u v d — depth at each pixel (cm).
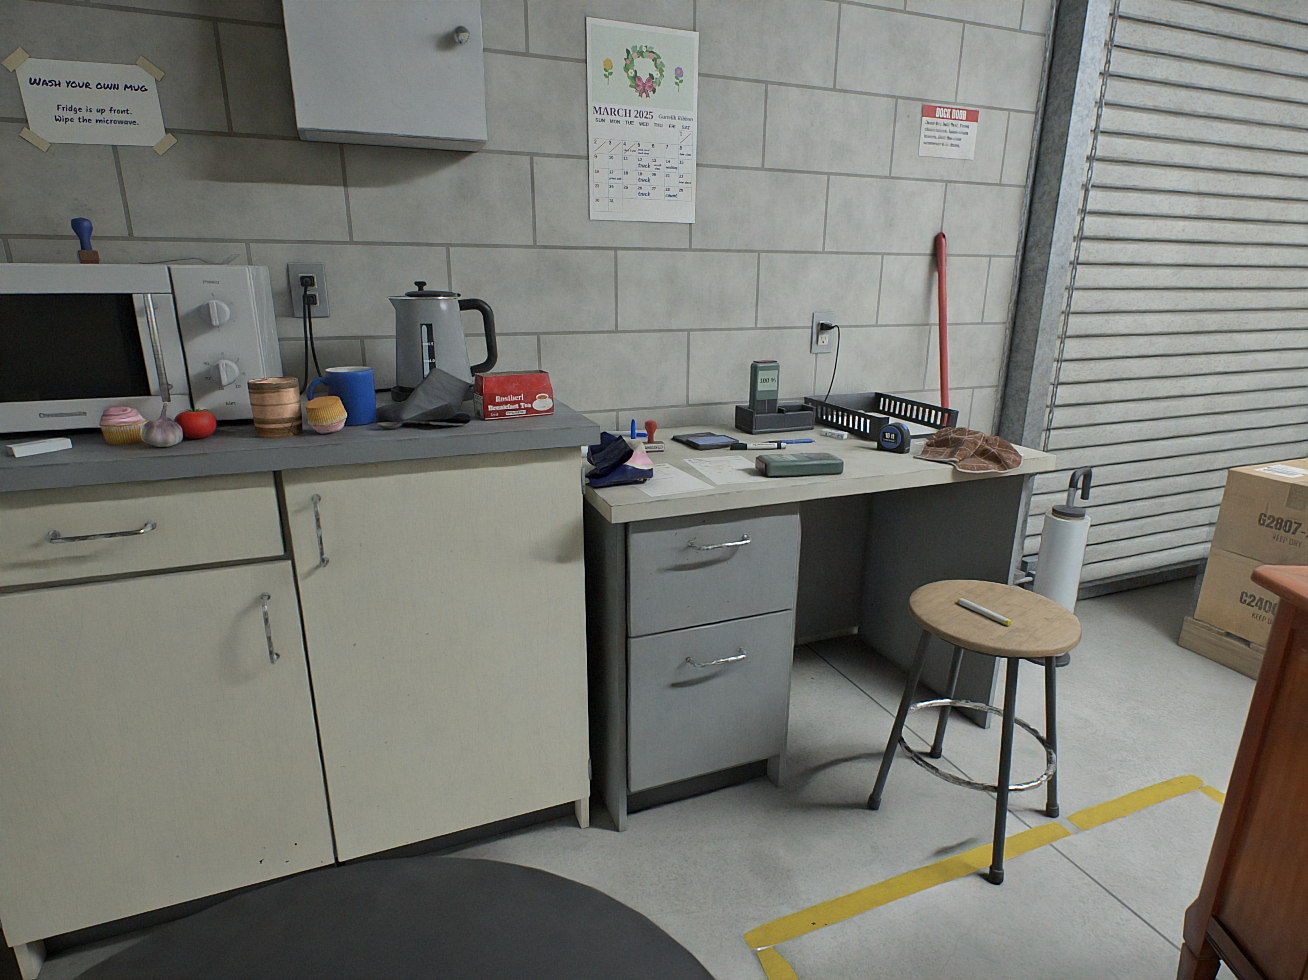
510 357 181.5
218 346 123.8
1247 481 220.8
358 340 167.7
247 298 123.5
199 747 124.3
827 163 199.3
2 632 109.2
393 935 53.5
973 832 161.3
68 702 115.0
